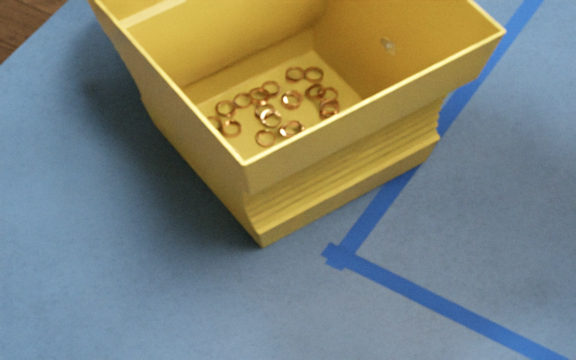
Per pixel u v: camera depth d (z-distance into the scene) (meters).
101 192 0.842
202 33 0.720
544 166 0.855
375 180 0.804
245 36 0.764
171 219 0.830
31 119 0.876
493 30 0.582
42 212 0.833
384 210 0.834
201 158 0.710
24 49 0.911
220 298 0.797
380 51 0.763
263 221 0.743
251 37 0.774
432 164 0.855
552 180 0.848
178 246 0.819
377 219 0.830
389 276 0.806
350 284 0.803
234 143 0.862
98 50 0.911
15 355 0.775
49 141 0.866
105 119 0.876
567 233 0.825
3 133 0.869
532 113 0.880
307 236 0.823
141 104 0.884
